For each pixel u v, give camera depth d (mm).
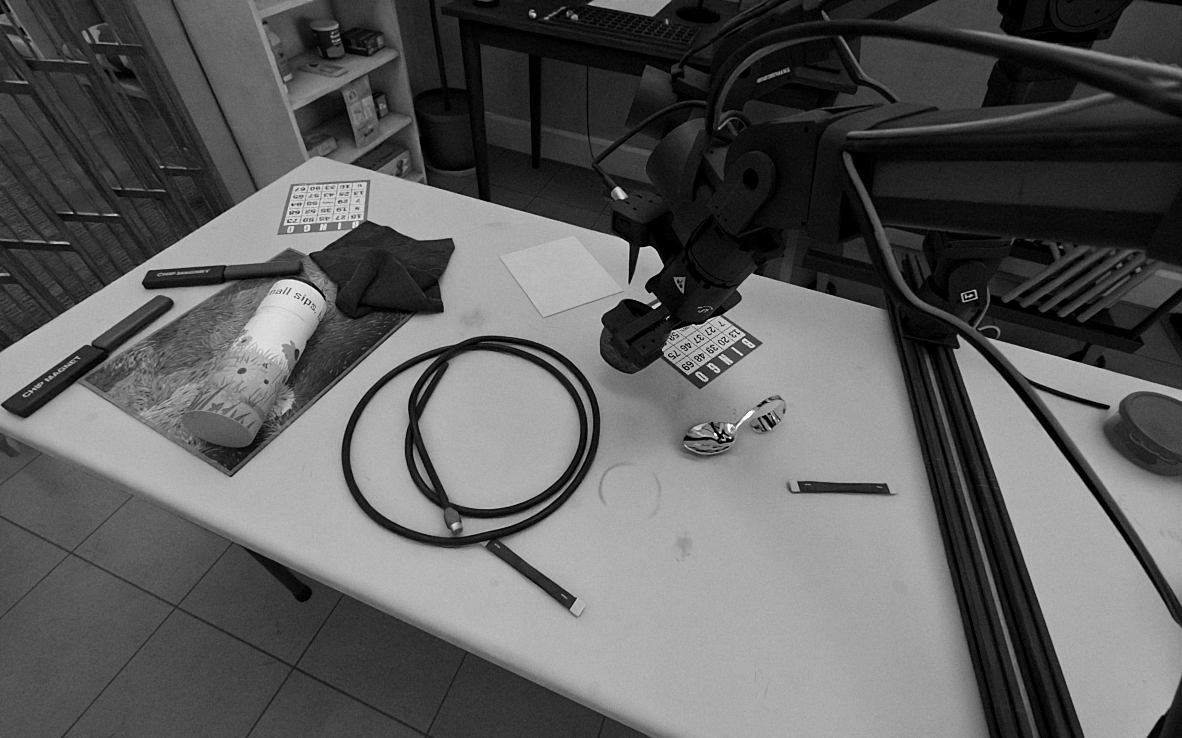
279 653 1052
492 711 1008
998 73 470
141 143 1319
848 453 563
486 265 742
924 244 620
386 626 1096
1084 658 439
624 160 2344
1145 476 566
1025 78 444
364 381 590
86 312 636
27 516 1206
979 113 235
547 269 742
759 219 331
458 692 1025
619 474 530
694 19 1573
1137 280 1455
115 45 1266
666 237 452
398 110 2022
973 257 562
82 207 2009
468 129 2187
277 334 552
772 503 518
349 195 840
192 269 681
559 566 465
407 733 977
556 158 2462
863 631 443
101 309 641
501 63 2253
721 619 443
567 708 1018
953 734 397
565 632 429
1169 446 546
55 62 1181
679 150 383
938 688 417
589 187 2326
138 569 1143
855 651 432
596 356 637
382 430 548
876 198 265
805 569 476
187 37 1453
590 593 451
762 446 563
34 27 2756
